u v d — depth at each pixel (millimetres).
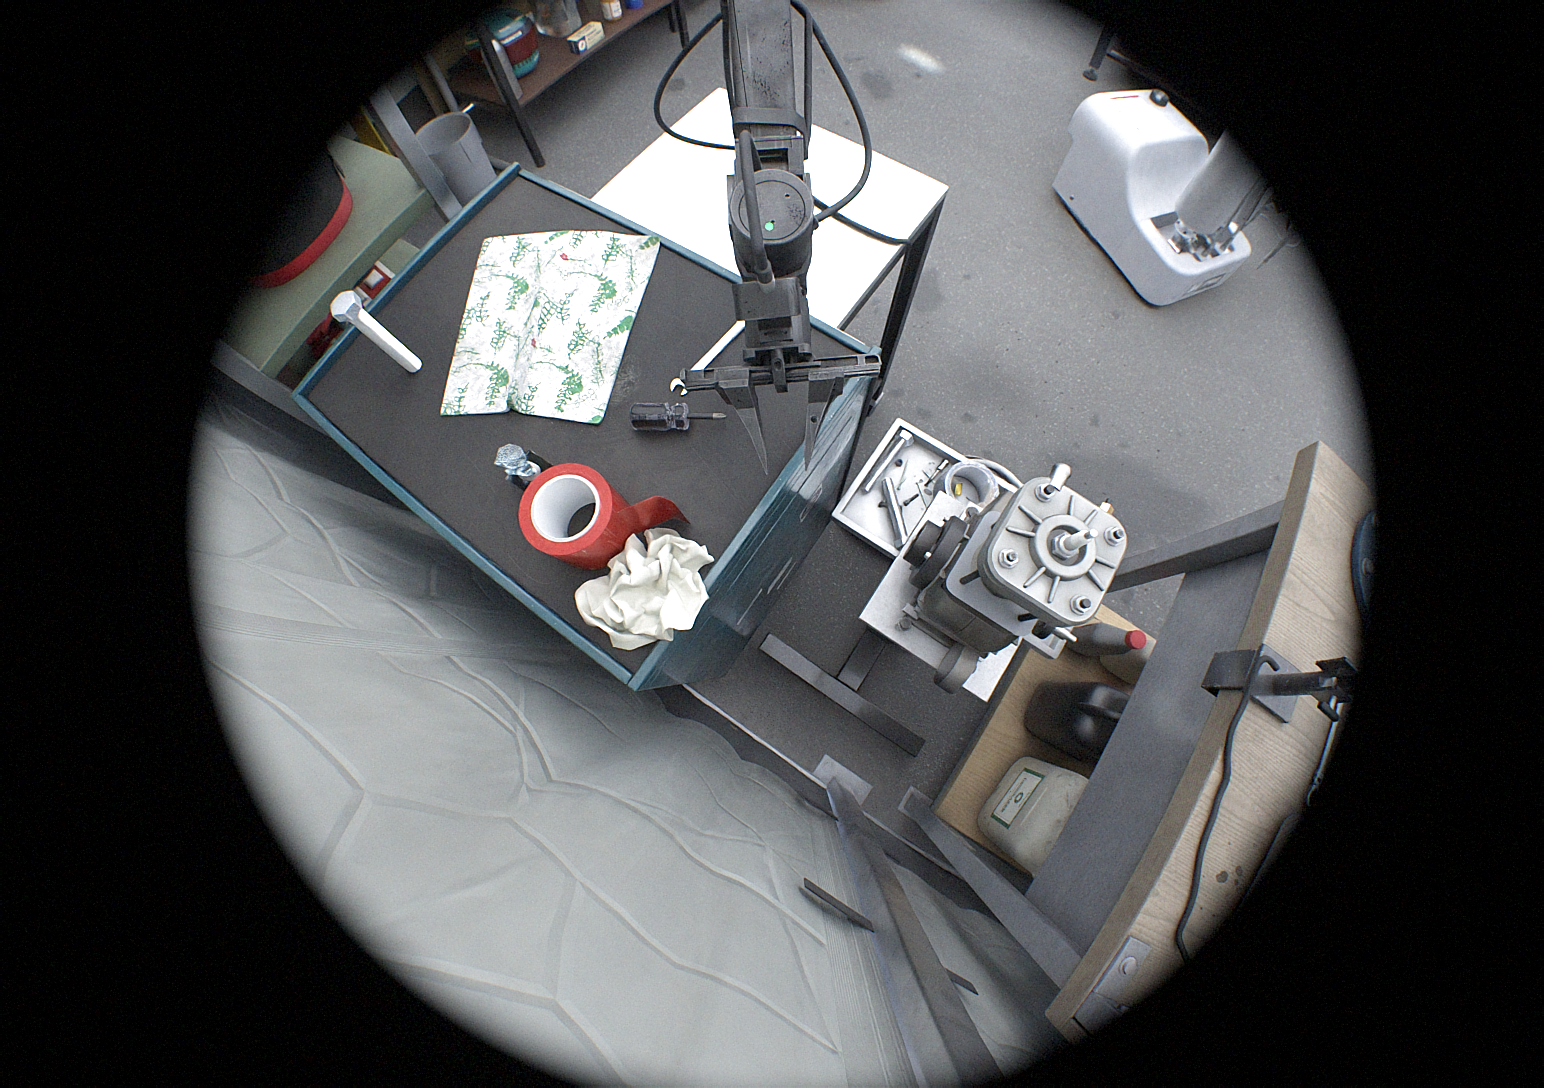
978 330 1565
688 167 790
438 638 550
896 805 1219
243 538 428
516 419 590
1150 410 1488
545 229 667
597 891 324
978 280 1616
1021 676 1103
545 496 493
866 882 624
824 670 1261
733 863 508
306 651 349
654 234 653
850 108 1847
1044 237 1665
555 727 570
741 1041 255
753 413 433
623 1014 236
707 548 545
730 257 738
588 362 602
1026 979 686
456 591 809
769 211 361
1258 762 427
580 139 1831
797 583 1366
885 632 684
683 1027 249
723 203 767
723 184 778
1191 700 605
